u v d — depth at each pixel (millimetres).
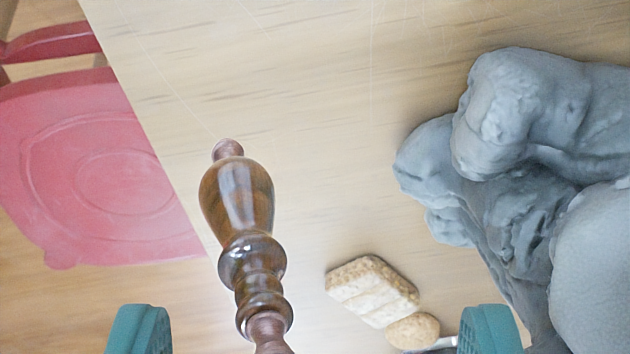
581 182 350
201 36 370
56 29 824
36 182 859
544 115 351
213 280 1842
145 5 356
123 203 891
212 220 253
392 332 562
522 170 367
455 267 521
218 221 250
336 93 401
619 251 305
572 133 352
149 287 1854
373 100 405
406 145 405
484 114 342
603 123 341
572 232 313
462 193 391
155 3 355
